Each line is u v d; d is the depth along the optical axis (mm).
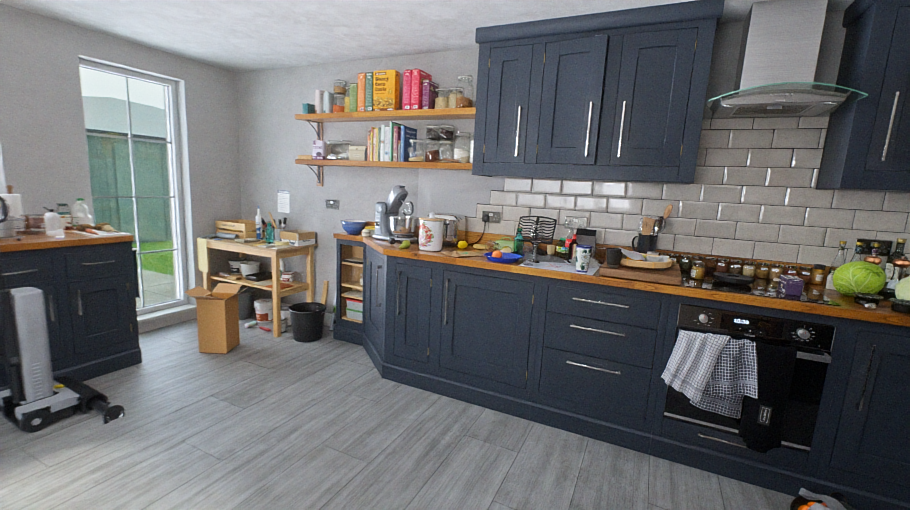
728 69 2367
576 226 2822
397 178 3409
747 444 1936
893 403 1778
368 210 3575
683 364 2031
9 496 1726
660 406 2176
